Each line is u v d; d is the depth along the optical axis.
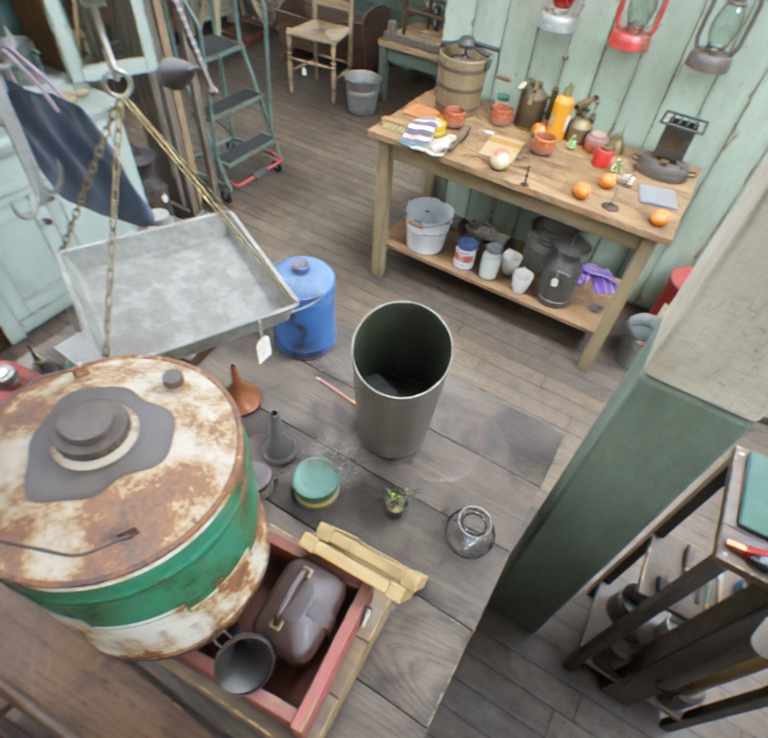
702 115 2.157
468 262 2.604
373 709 0.894
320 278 1.257
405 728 0.881
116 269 0.931
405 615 0.997
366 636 0.867
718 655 1.180
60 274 2.390
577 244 2.288
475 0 2.318
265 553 0.810
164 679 0.898
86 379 0.638
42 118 0.902
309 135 3.843
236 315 0.882
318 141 3.795
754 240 0.639
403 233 2.798
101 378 0.636
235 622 0.840
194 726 0.883
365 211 3.258
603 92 2.289
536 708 1.590
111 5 2.333
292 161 3.581
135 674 0.925
